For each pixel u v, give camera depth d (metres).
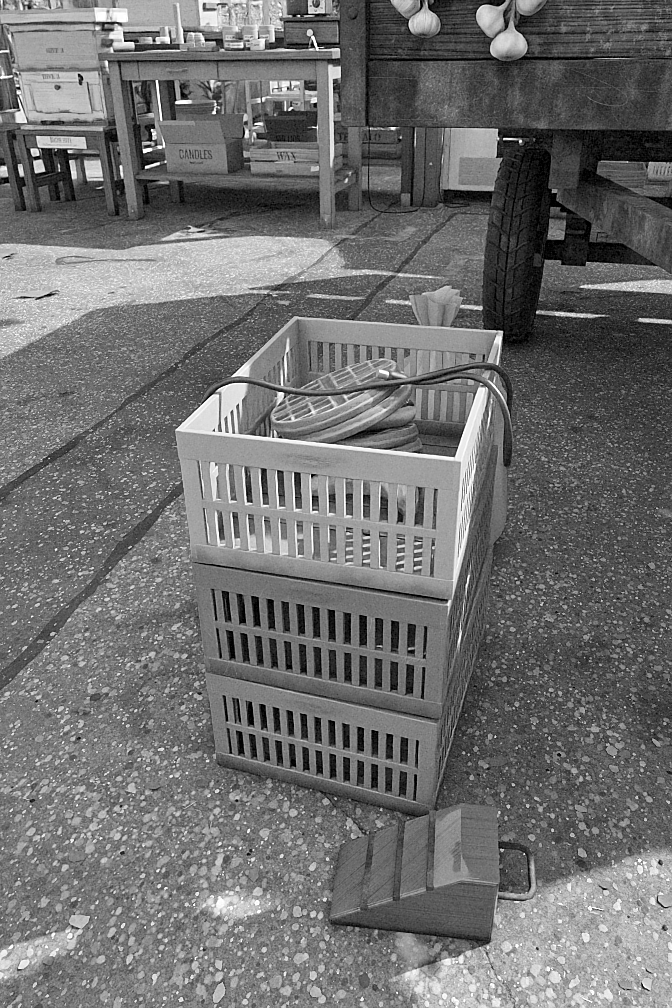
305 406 1.016
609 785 1.082
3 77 5.118
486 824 0.908
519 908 0.933
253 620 0.965
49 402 2.232
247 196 4.923
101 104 4.272
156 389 2.300
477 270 3.356
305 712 1.012
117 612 1.421
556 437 1.992
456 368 0.970
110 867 0.988
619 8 1.249
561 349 2.528
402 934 0.909
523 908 0.933
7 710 1.220
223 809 1.058
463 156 4.501
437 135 4.310
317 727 1.170
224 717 1.066
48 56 4.235
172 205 4.709
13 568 1.543
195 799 1.073
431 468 0.797
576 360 2.444
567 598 1.435
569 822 1.033
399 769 1.009
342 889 0.936
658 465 1.858
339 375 1.080
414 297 1.296
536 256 2.446
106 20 4.131
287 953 0.892
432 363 1.315
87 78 4.228
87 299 3.084
